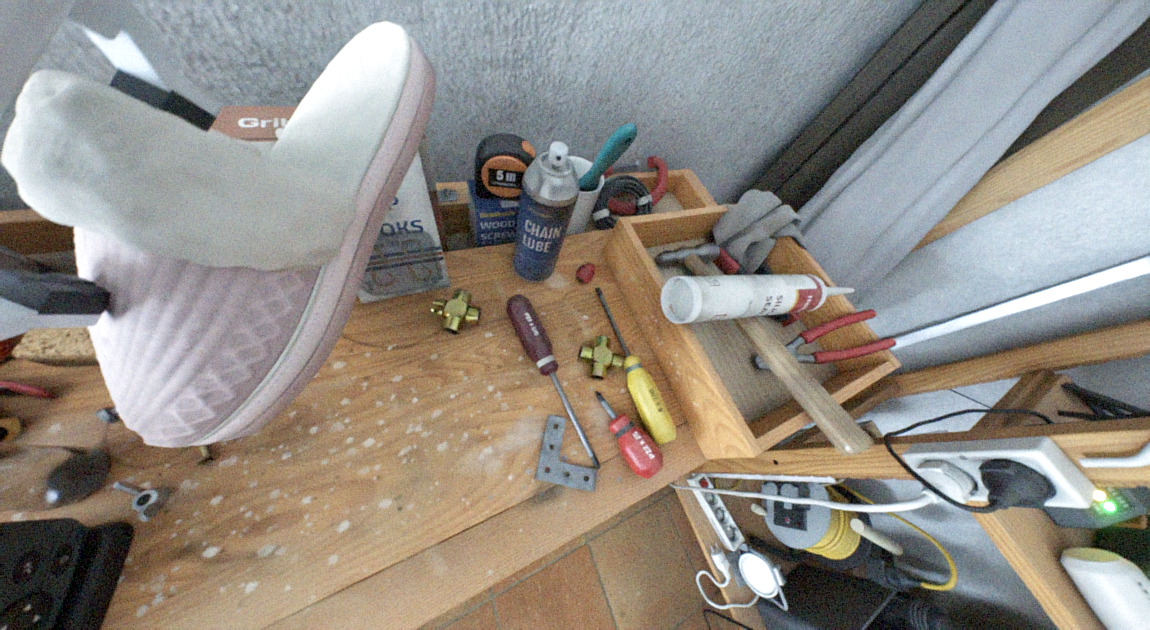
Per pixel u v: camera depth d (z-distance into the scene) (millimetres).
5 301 95
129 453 222
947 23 469
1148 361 482
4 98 72
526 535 258
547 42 349
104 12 83
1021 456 288
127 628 186
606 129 483
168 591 196
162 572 199
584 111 441
